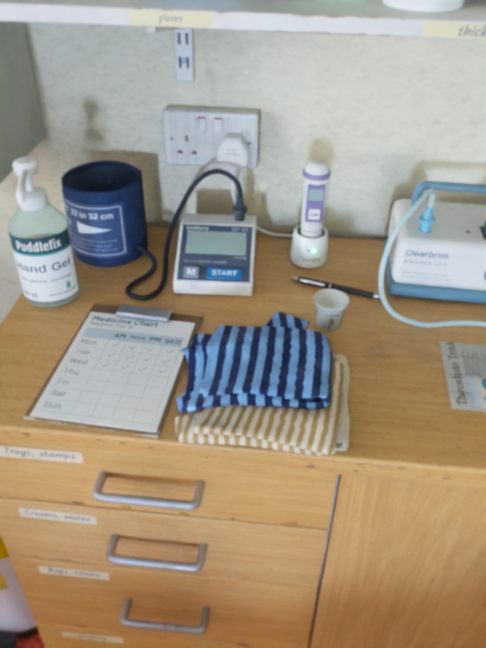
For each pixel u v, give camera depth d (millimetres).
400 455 666
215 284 881
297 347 761
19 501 804
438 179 978
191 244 909
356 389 746
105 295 893
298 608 897
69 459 738
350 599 867
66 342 808
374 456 664
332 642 949
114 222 906
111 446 690
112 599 939
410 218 888
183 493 756
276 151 977
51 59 926
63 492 781
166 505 709
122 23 665
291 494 735
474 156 949
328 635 937
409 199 939
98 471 747
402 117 924
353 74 894
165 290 905
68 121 983
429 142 943
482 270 848
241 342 768
